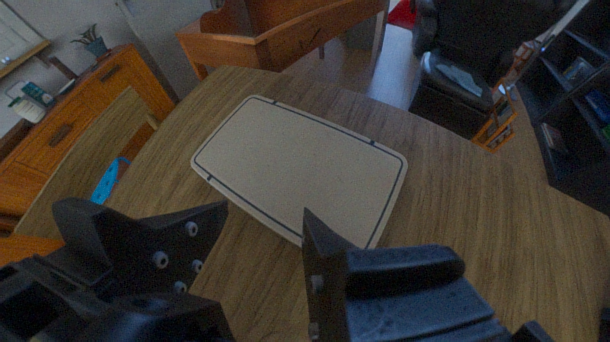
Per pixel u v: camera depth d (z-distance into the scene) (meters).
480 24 0.887
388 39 1.814
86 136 0.257
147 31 0.828
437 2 0.929
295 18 0.448
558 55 0.908
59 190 0.220
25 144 0.375
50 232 0.203
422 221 0.178
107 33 0.703
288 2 0.390
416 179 0.201
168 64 1.111
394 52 1.650
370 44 1.581
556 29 0.966
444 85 0.846
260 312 0.148
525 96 1.215
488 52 1.064
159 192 0.220
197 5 1.098
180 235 0.065
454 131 1.042
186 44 0.605
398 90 1.341
